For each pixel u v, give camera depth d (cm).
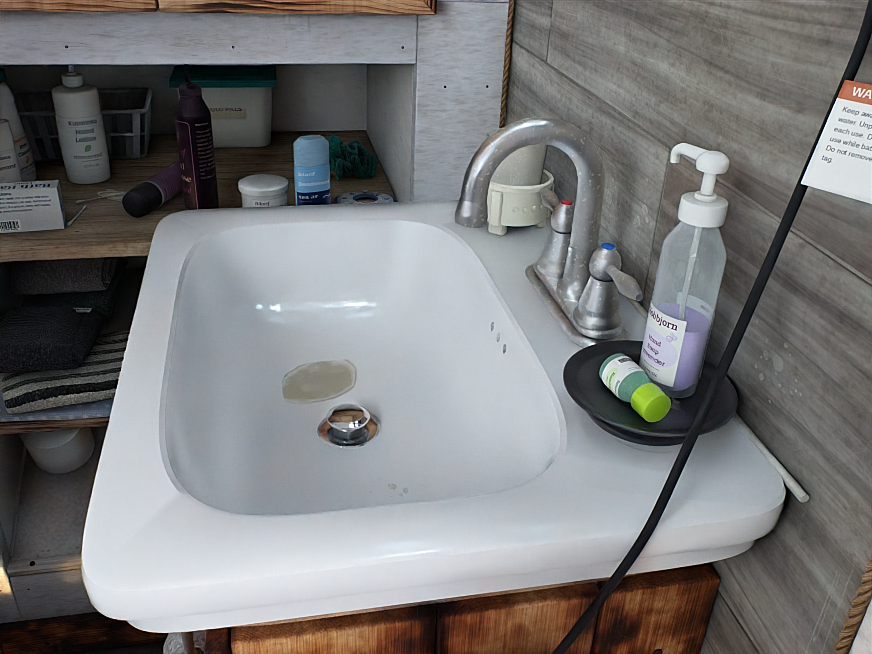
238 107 149.0
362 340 90.7
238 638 58.9
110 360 130.2
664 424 57.3
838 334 50.7
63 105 127.2
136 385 62.5
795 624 56.9
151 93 151.7
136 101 156.2
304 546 48.6
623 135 79.0
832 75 49.8
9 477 142.1
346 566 47.5
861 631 49.0
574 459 56.8
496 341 77.0
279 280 92.6
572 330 71.3
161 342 68.2
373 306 93.7
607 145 82.8
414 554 48.4
